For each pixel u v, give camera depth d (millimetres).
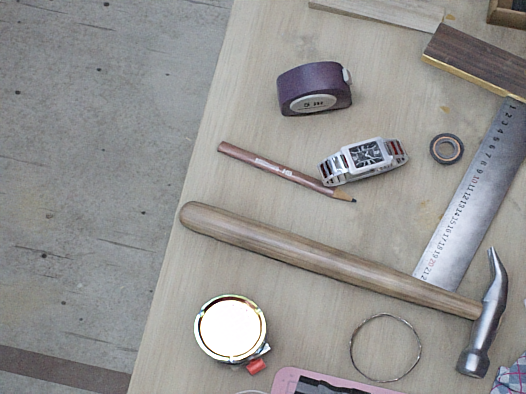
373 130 926
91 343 1672
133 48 1823
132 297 1692
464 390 857
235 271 891
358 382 861
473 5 960
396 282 862
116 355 1665
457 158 909
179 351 872
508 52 926
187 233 902
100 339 1673
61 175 1757
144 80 1805
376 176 914
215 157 922
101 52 1822
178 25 1834
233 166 919
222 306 820
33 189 1751
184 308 883
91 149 1769
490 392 856
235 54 951
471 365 836
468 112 929
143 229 1726
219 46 1820
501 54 926
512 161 908
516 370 847
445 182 911
